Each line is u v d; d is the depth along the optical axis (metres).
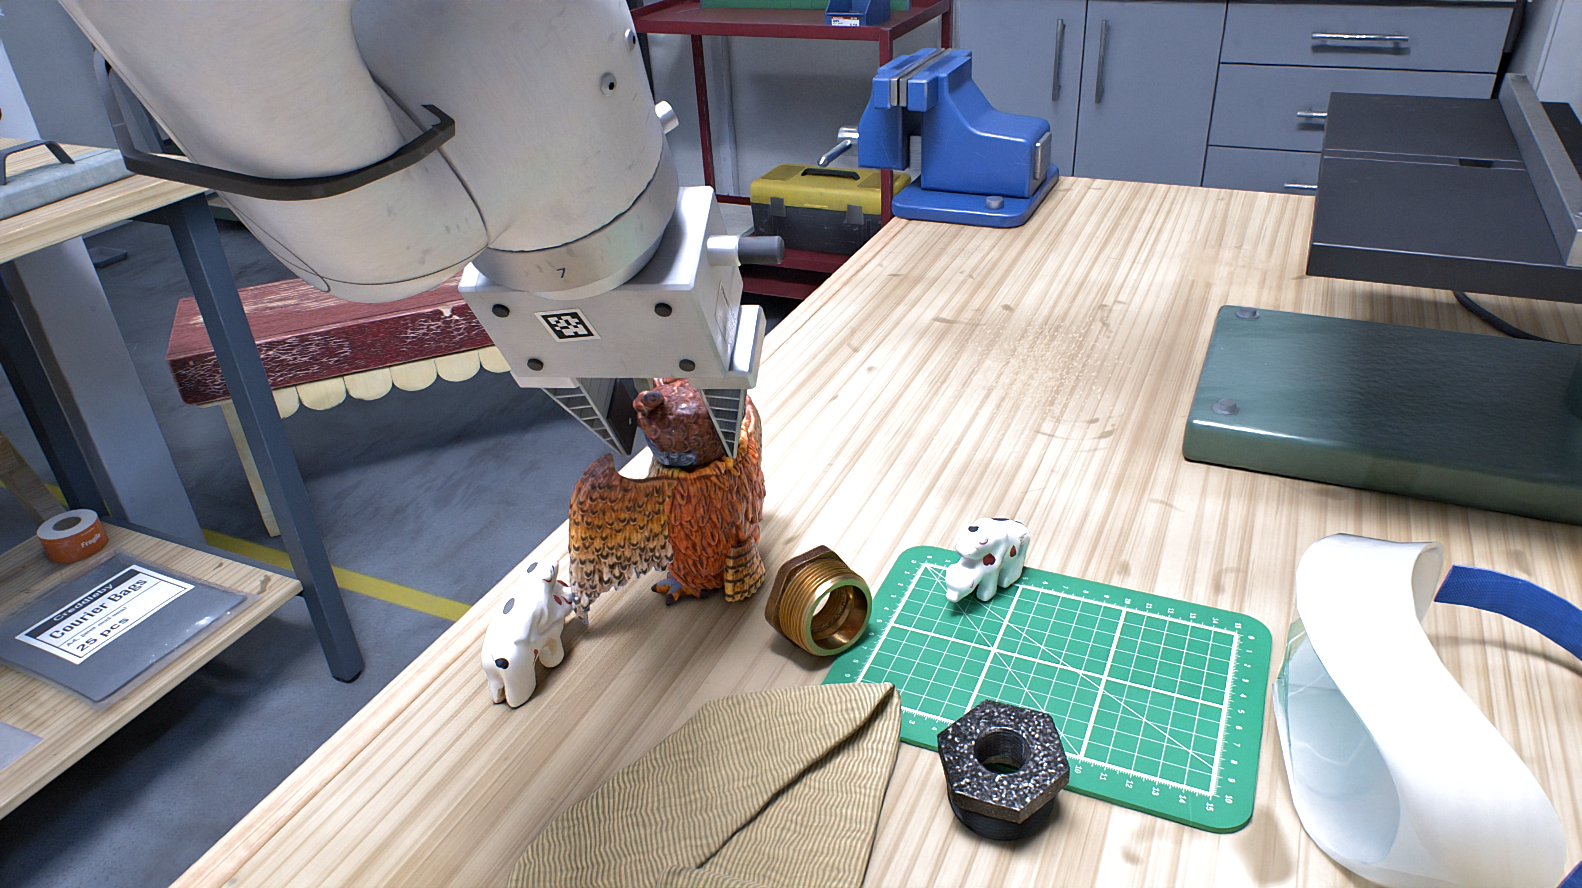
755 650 0.503
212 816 1.582
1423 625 0.496
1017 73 2.392
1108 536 0.567
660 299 0.369
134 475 1.974
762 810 0.417
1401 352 0.672
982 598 0.516
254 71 0.215
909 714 0.458
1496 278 0.458
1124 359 0.742
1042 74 2.371
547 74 0.284
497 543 2.150
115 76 3.703
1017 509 0.592
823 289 0.875
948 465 0.635
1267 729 0.446
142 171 0.235
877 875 0.394
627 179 0.326
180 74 0.214
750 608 0.529
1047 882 0.388
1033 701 0.461
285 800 0.438
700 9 2.923
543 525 2.197
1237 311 0.732
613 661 0.501
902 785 0.430
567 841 0.408
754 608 0.529
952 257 0.923
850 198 2.788
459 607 1.978
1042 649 0.489
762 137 3.289
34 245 1.200
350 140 0.240
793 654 0.499
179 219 1.396
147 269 3.628
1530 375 0.639
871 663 0.486
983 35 2.383
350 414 2.655
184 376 1.988
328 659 1.794
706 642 0.509
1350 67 2.136
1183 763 0.428
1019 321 0.804
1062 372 0.730
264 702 1.786
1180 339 0.765
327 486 2.368
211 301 1.453
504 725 0.468
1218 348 0.688
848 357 0.765
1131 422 0.668
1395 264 0.472
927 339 0.785
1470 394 0.622
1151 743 0.438
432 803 0.433
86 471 1.890
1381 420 0.602
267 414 1.559
